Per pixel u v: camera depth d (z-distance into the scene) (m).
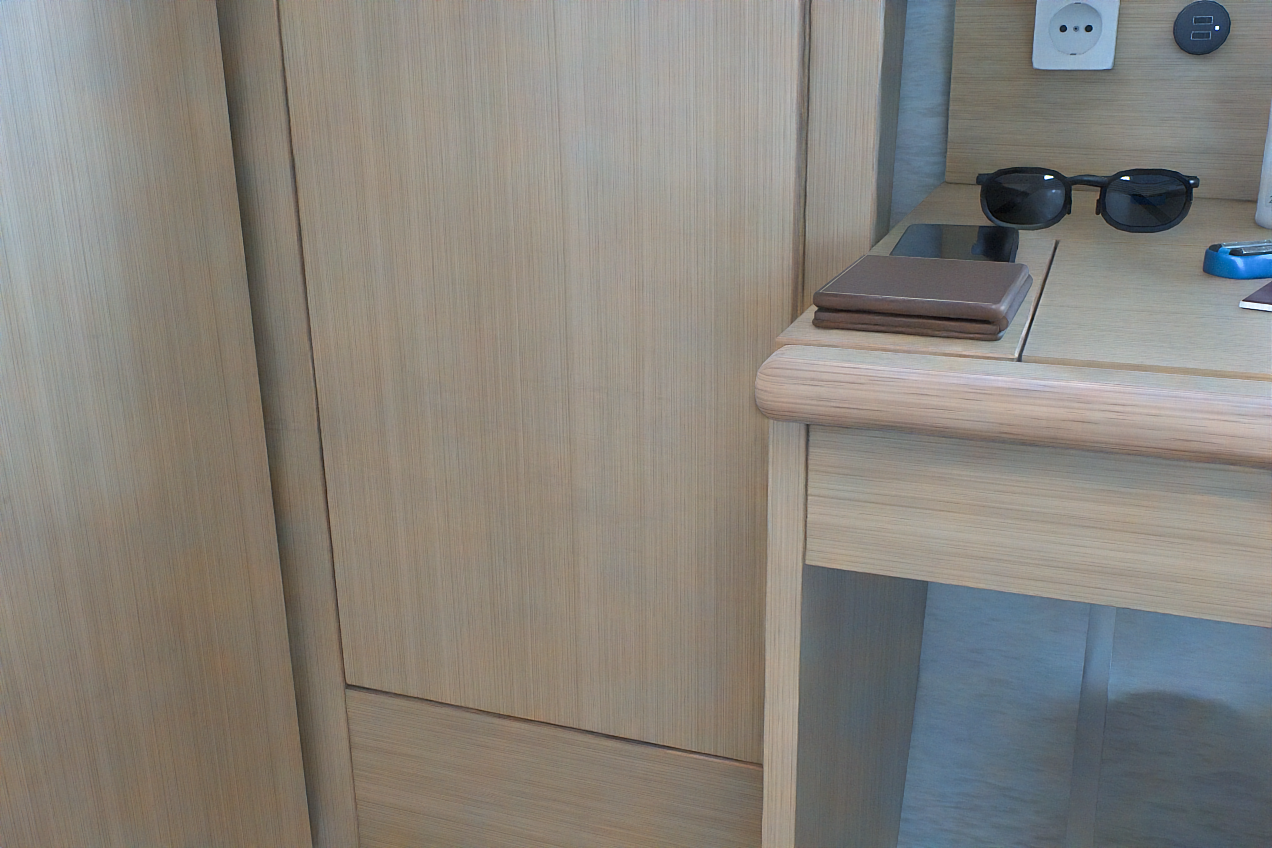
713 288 0.851
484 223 0.897
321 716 1.096
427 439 0.970
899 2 1.091
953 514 0.577
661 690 0.963
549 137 0.860
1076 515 0.557
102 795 0.893
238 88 0.935
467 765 1.054
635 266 0.866
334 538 1.031
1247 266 0.709
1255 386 0.516
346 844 1.132
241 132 0.945
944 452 0.570
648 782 0.994
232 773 1.005
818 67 0.802
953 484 0.573
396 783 1.089
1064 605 1.071
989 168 1.082
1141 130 1.010
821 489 0.596
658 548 0.927
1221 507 0.534
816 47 0.798
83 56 0.799
